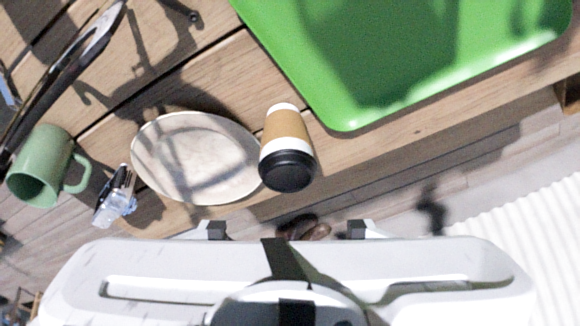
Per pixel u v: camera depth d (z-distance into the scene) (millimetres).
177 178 539
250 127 478
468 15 351
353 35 374
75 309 106
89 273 131
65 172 447
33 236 2122
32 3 315
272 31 364
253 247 158
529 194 1652
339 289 129
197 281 131
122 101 454
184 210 616
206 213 625
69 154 459
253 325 104
